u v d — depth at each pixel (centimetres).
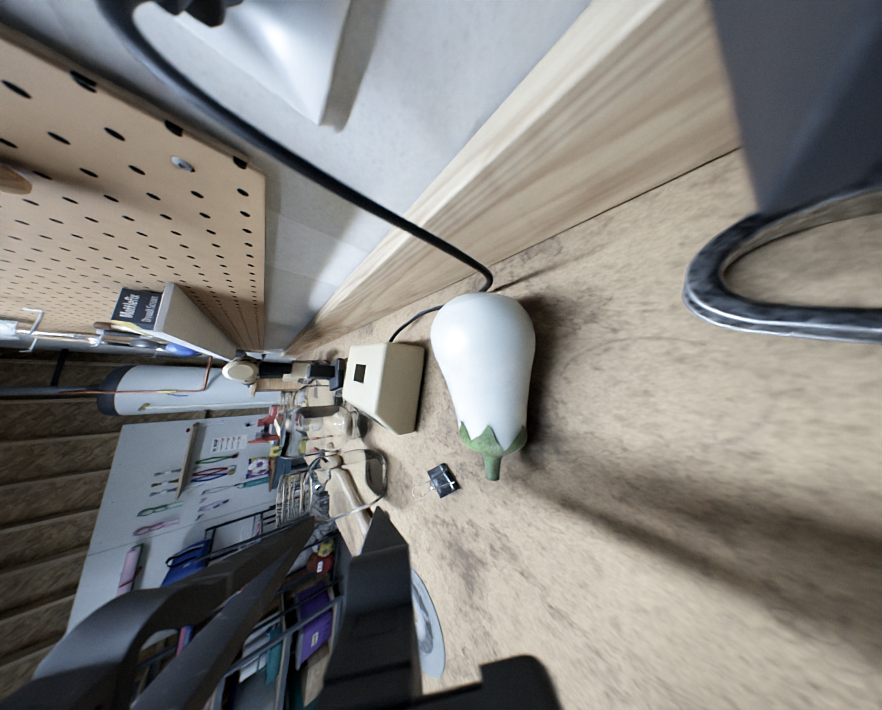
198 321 40.9
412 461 26.0
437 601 20.0
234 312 42.3
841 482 7.2
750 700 7.9
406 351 24.1
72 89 9.2
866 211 7.2
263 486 233.0
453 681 17.5
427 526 22.4
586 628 11.6
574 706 11.6
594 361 13.1
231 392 177.4
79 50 9.2
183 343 38.6
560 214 13.9
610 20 6.9
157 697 5.9
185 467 187.3
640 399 11.2
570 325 14.4
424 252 18.5
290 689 215.9
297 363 56.8
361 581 5.9
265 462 205.0
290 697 211.2
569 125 9.0
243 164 12.3
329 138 12.4
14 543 148.5
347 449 43.9
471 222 14.8
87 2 8.0
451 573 19.2
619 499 11.3
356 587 5.8
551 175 11.3
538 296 16.4
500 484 16.7
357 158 13.5
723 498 8.9
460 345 12.3
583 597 11.9
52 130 10.8
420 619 21.0
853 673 6.7
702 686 8.7
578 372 13.6
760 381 8.6
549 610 13.1
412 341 29.9
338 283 31.8
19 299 37.7
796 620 7.4
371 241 21.7
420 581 21.9
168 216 16.5
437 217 14.4
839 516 7.1
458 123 11.5
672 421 10.3
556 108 8.5
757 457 8.4
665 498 10.1
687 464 9.8
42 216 16.9
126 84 10.3
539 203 13.1
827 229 8.0
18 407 153.4
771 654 7.7
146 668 179.5
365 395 24.2
